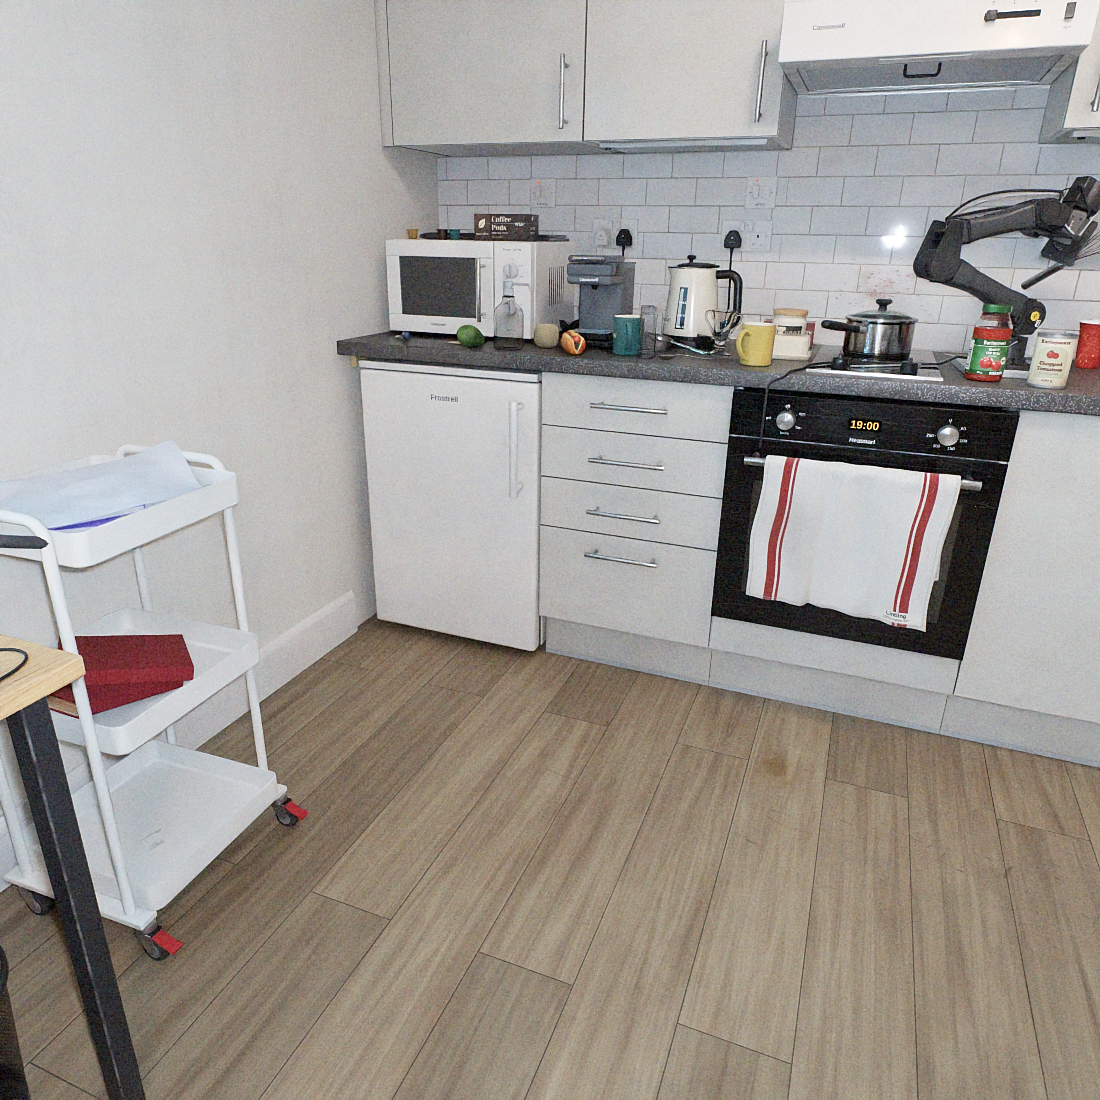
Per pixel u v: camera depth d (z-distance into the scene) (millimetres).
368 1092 1179
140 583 1600
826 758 1957
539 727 2061
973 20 1616
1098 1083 1209
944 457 1771
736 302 2184
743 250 2331
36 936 1429
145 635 1533
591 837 1687
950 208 2116
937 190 2113
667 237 2407
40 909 1455
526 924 1471
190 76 1666
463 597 2387
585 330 2218
